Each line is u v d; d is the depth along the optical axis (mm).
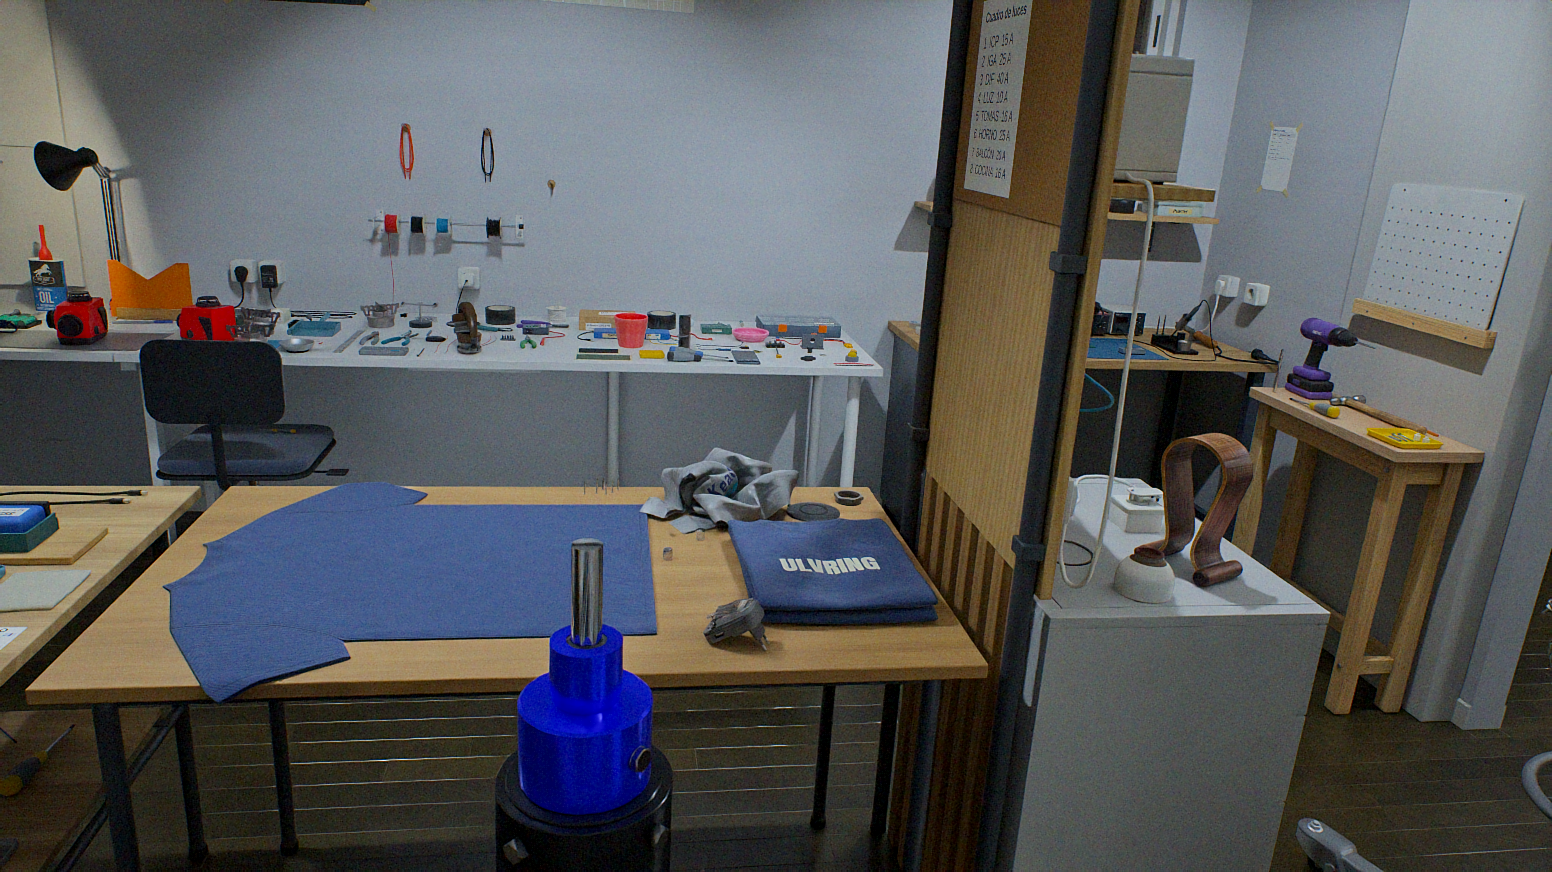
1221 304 3862
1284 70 3515
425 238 3524
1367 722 2755
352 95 3360
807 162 3635
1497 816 2393
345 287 3533
